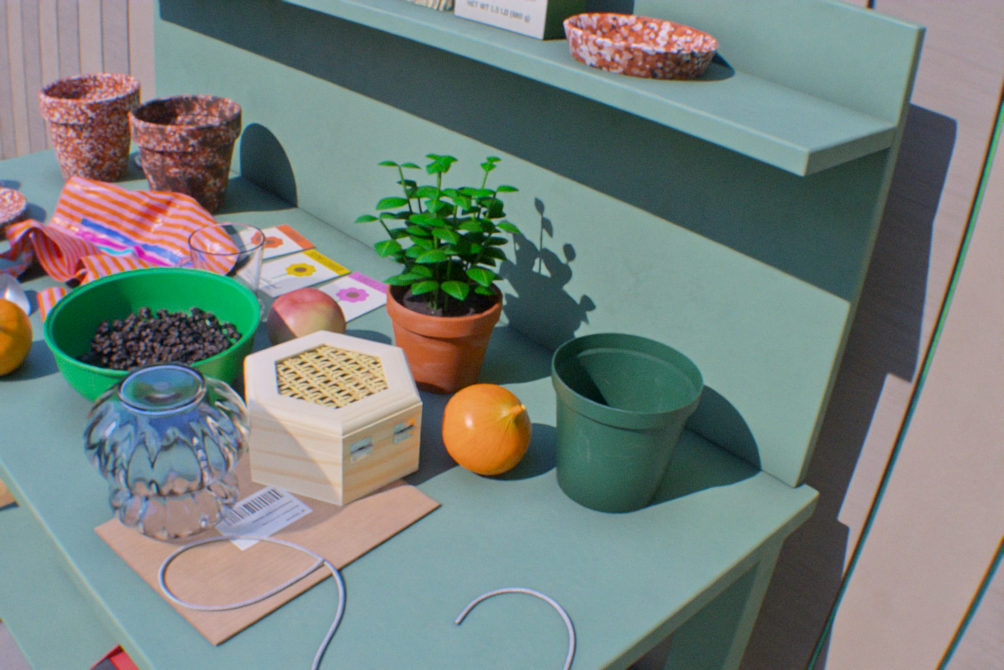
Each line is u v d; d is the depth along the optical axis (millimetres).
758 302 869
